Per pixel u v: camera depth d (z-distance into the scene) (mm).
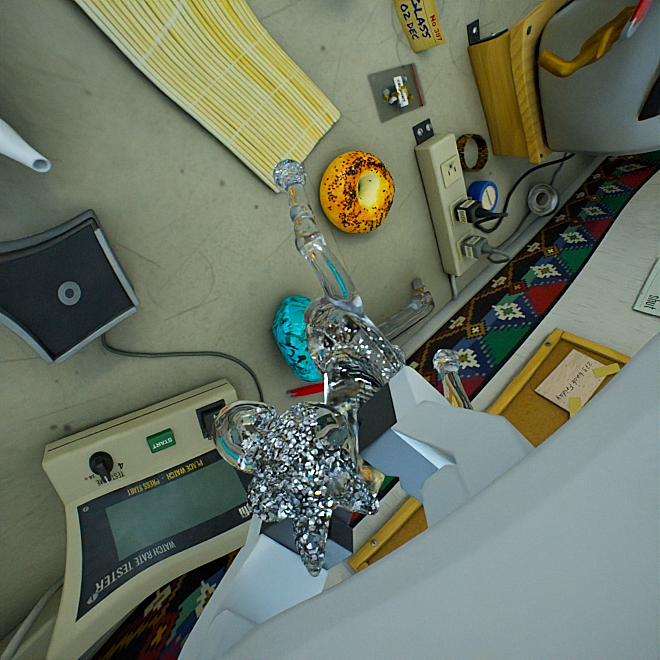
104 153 281
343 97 402
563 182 769
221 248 378
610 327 484
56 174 267
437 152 471
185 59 287
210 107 317
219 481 372
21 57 251
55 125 261
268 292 425
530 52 436
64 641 278
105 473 308
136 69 276
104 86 269
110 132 279
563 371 451
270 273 419
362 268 499
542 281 603
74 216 283
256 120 346
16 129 254
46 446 313
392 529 384
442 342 581
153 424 351
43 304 238
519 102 476
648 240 576
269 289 425
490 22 495
